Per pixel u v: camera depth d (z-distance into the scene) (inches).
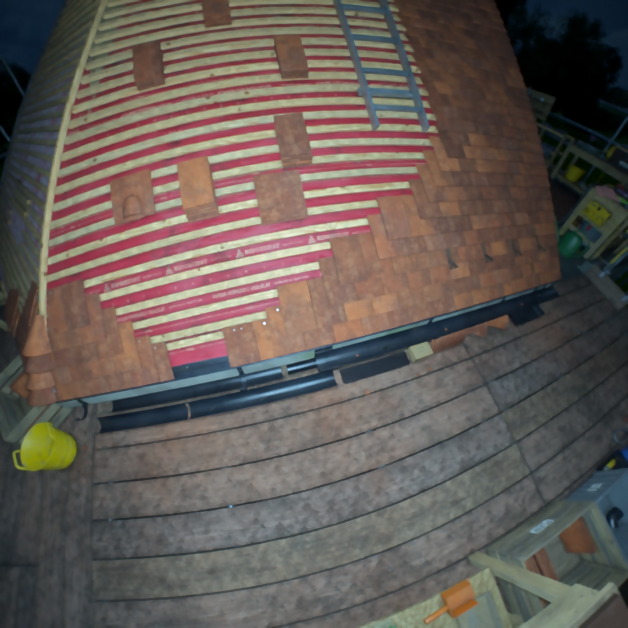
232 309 53.39
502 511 44.22
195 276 50.72
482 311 67.05
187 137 46.54
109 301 48.37
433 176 54.60
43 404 42.98
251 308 53.96
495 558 34.16
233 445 56.56
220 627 33.15
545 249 64.14
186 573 39.09
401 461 53.65
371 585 38.27
